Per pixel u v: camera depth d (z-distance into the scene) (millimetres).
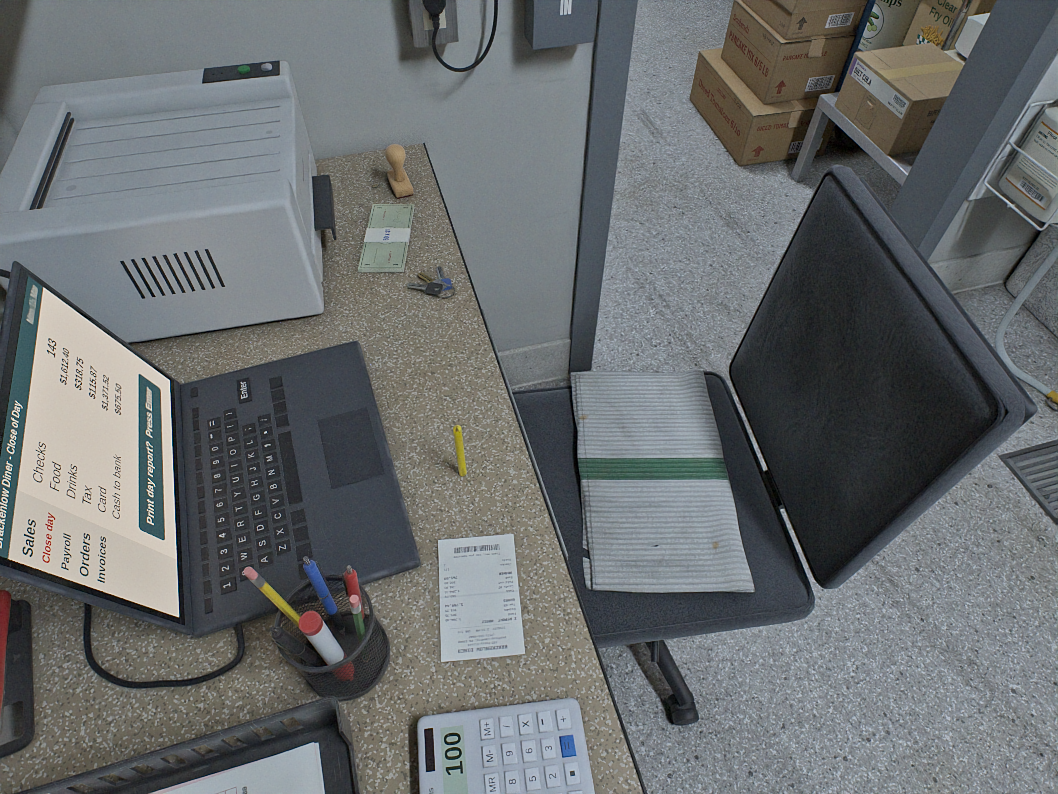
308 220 904
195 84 938
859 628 1395
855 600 1432
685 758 1246
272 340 892
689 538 1008
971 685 1323
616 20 1112
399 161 1049
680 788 1216
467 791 552
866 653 1363
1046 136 1497
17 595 675
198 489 731
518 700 613
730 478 1079
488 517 728
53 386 609
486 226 1383
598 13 1104
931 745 1257
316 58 1044
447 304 933
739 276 2067
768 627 1397
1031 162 1544
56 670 630
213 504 720
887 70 1907
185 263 800
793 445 978
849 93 2032
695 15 3222
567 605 668
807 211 941
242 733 551
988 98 1514
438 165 1245
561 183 1350
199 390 819
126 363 735
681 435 1125
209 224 767
